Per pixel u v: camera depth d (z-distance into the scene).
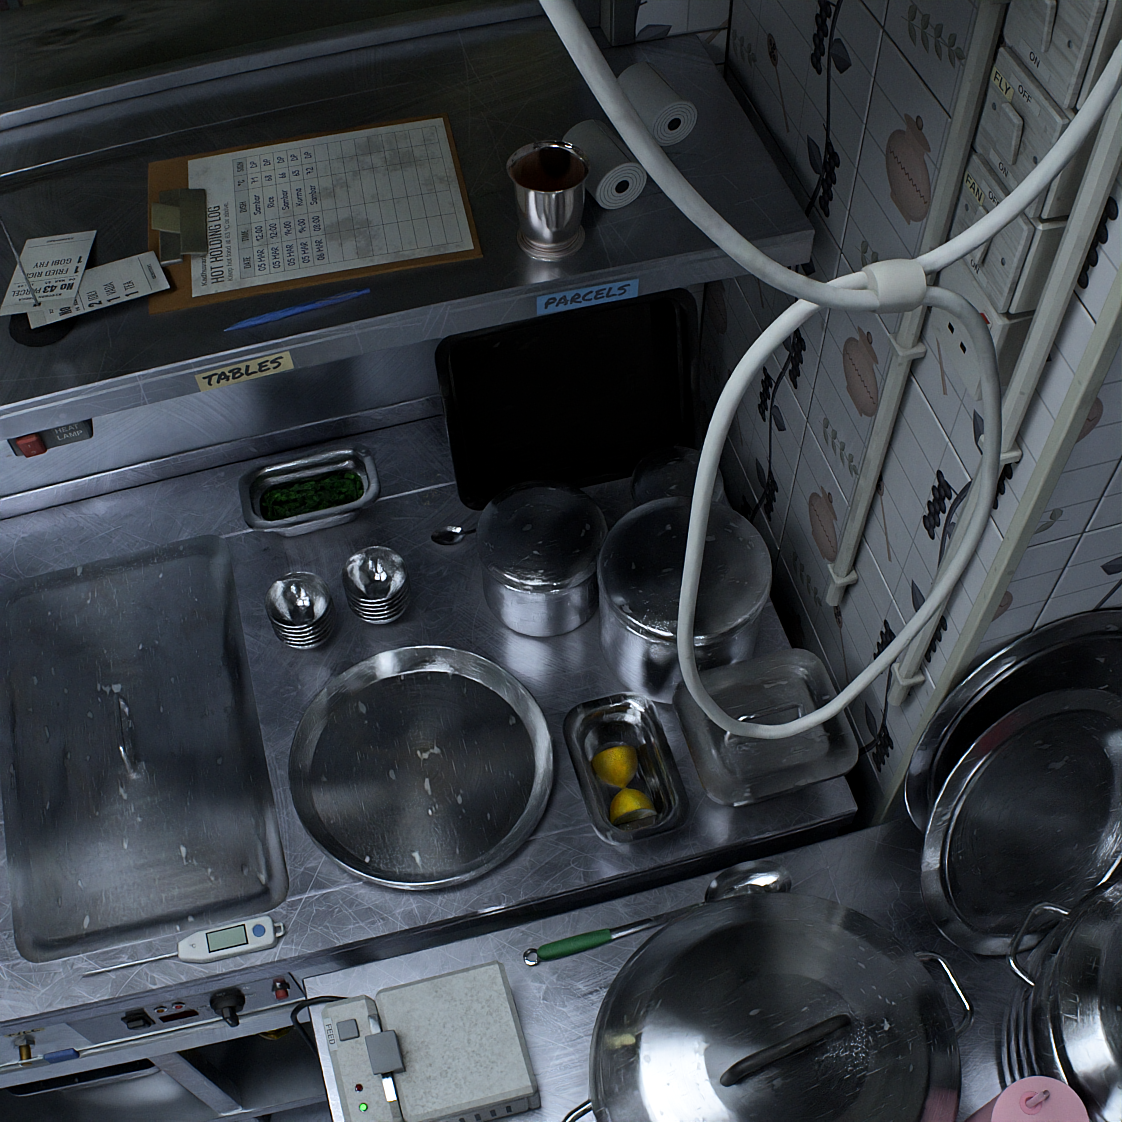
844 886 1.464
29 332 1.202
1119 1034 1.170
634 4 1.395
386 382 1.751
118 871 1.480
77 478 1.733
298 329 1.211
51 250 1.274
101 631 1.654
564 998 1.404
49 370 1.194
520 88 1.398
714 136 1.348
